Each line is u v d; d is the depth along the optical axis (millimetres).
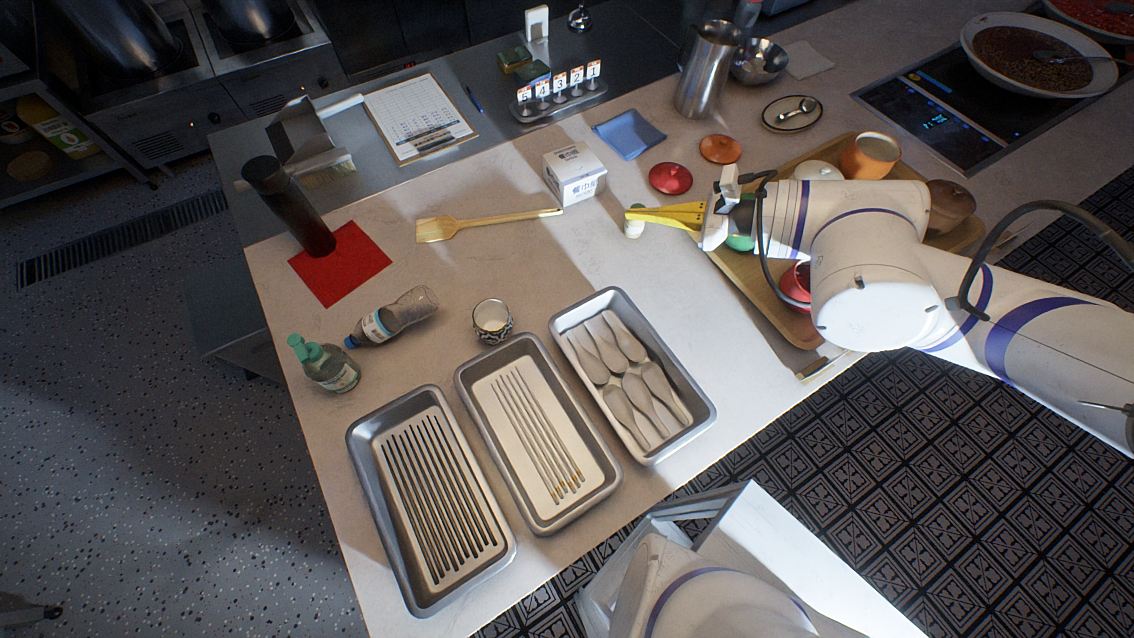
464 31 2418
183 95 1980
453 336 865
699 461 755
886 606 658
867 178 1016
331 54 2168
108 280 1971
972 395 1743
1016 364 341
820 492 1568
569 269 942
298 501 1542
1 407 1693
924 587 1432
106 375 1758
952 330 391
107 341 1828
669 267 946
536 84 1125
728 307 900
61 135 1946
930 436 1665
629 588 505
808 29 1381
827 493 1566
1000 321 367
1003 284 381
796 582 672
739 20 1403
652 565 454
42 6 1692
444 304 899
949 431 1675
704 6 1440
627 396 807
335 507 716
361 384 816
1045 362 315
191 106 2029
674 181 1039
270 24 2064
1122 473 1606
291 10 2217
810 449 1639
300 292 910
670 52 1318
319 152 1102
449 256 956
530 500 721
